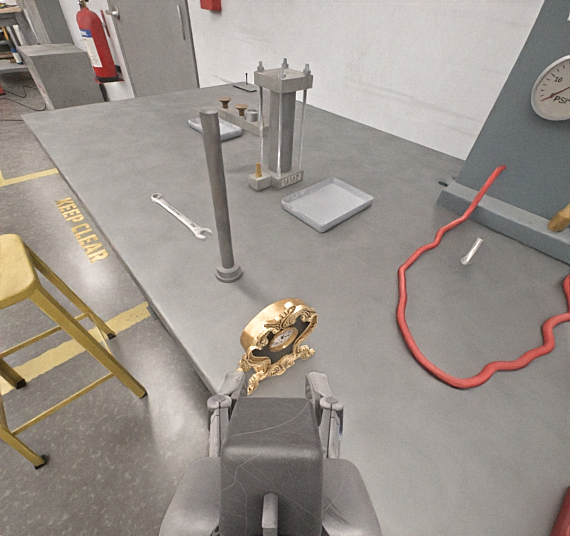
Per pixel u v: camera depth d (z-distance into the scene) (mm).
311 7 813
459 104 652
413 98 719
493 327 341
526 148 441
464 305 363
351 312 348
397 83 731
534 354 307
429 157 686
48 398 1116
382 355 309
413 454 244
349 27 759
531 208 469
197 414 1096
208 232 442
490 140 470
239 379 167
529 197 465
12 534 837
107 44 1971
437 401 276
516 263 425
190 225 450
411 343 310
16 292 664
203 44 1252
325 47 834
